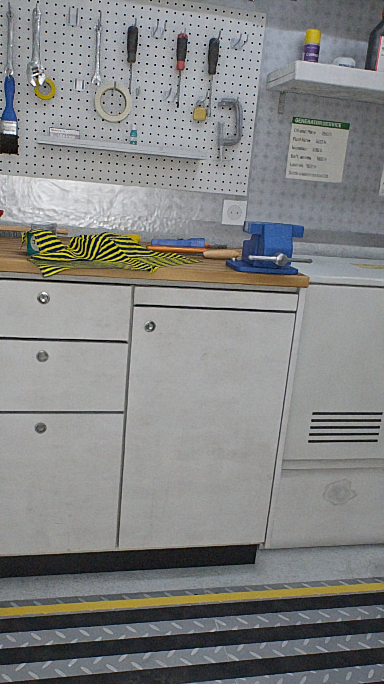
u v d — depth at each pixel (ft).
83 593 5.281
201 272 4.763
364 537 6.382
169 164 6.293
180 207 6.517
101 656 4.600
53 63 5.807
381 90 5.762
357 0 6.300
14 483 4.974
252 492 5.475
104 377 4.880
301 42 6.301
